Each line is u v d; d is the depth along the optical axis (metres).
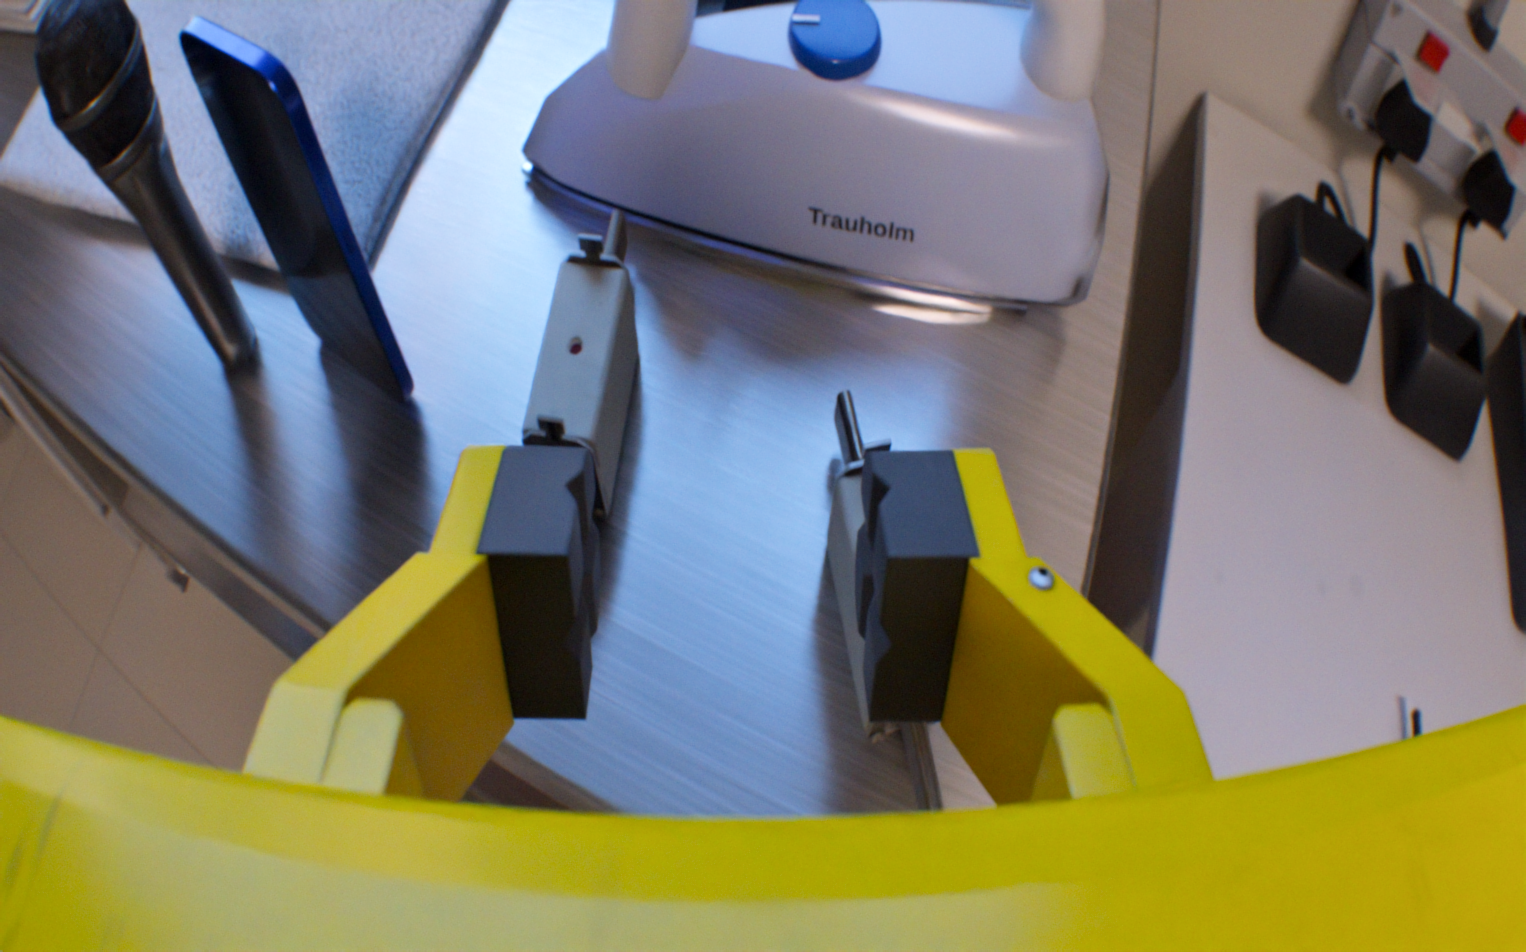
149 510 1.085
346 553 0.373
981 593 0.085
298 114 0.267
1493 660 0.477
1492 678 0.472
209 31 0.265
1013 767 0.086
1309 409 0.552
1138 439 1.032
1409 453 0.540
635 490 0.384
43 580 1.271
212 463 0.389
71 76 0.248
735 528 0.378
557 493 0.092
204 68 0.276
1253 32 0.615
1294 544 0.515
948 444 0.392
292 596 0.365
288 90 0.260
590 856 0.053
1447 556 0.508
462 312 0.418
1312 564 0.509
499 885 0.051
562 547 0.087
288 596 0.365
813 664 0.357
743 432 0.394
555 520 0.089
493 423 0.396
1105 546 0.859
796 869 0.053
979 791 0.337
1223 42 0.638
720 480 0.386
